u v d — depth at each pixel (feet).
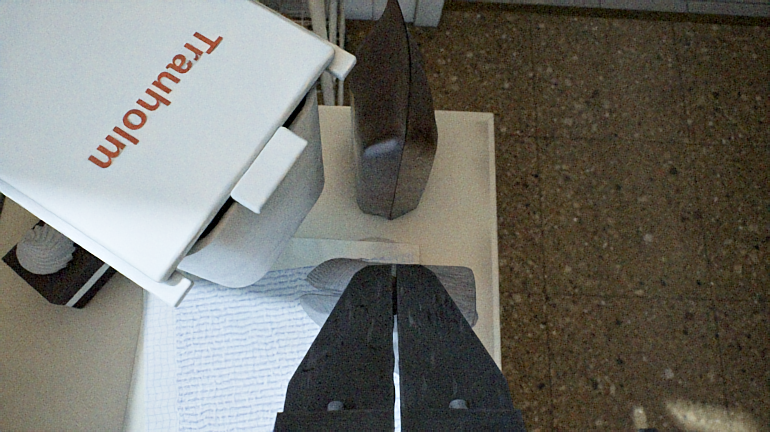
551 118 4.201
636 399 3.623
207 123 0.546
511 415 0.459
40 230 1.122
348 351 0.551
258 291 1.292
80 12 0.577
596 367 3.674
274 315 1.277
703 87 4.328
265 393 1.227
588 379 3.650
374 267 0.665
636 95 4.285
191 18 0.580
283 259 1.319
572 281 3.838
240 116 0.549
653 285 3.850
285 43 0.575
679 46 4.431
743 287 3.869
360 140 0.981
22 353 1.239
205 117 0.547
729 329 3.779
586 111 4.229
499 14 4.457
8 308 1.267
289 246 1.329
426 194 1.385
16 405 1.207
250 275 0.782
